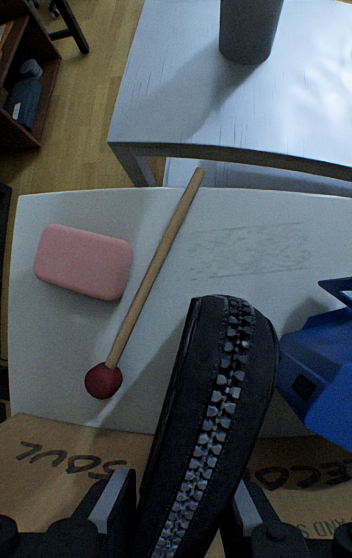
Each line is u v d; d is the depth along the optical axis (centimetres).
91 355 22.4
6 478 13.0
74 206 23.2
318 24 33.9
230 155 37.3
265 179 69.4
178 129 35.7
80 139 103.6
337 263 20.4
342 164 32.8
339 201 20.5
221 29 30.9
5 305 104.0
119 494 6.5
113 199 22.8
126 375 22.0
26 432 19.2
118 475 7.8
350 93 32.9
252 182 69.8
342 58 33.2
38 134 98.7
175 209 22.1
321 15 33.9
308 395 11.6
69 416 22.4
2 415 99.4
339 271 20.3
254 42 30.2
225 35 31.1
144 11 37.9
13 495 11.6
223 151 36.2
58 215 23.4
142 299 20.7
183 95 35.9
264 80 34.6
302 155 33.5
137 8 105.4
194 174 21.3
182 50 36.4
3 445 16.6
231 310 6.9
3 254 104.7
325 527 9.6
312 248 20.7
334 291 18.3
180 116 35.8
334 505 11.0
